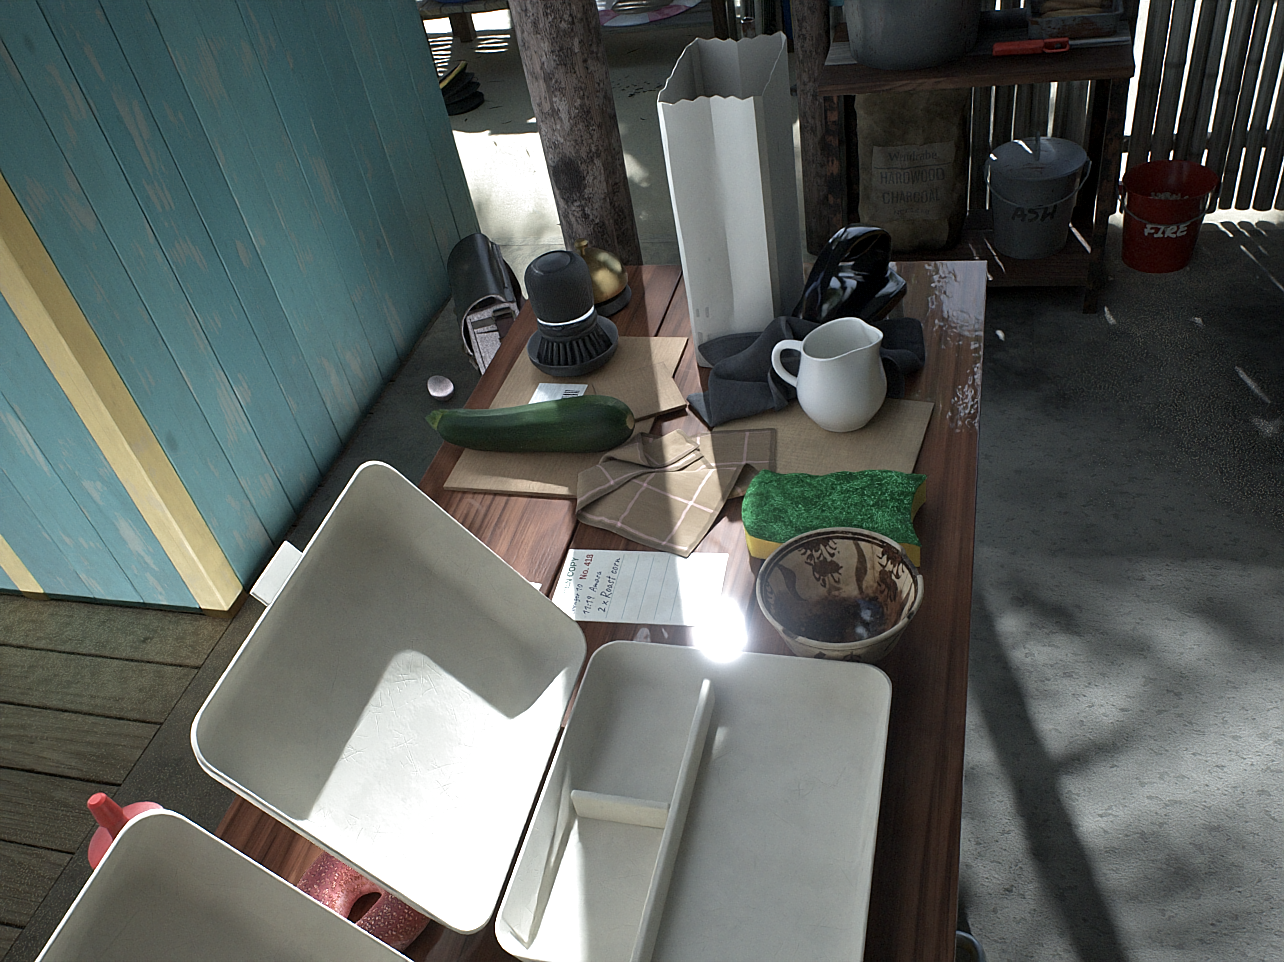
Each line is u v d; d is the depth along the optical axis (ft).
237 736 1.896
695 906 2.079
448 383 9.050
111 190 6.318
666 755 2.346
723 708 2.413
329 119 8.364
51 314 5.950
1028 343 8.382
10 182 5.659
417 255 9.781
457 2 14.196
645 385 3.346
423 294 9.923
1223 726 5.675
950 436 2.974
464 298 8.816
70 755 6.879
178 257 6.870
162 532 7.058
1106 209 7.934
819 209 9.553
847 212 9.644
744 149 2.897
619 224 4.004
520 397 3.436
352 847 1.965
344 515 2.227
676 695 2.457
